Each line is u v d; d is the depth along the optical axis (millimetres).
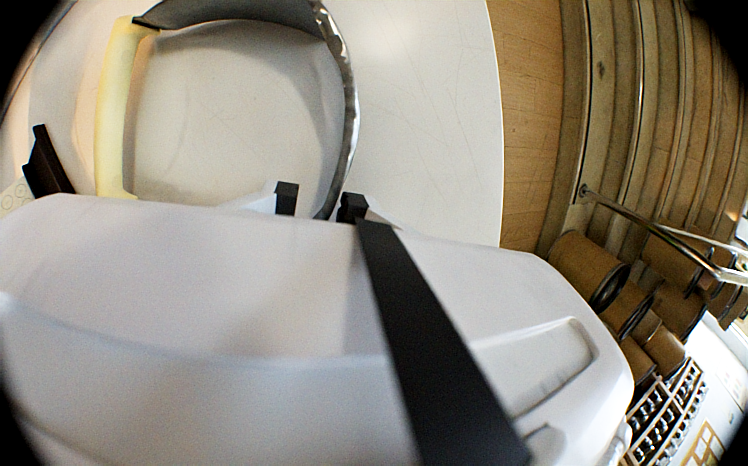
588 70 611
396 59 90
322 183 117
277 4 51
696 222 623
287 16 61
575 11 492
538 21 619
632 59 465
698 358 865
